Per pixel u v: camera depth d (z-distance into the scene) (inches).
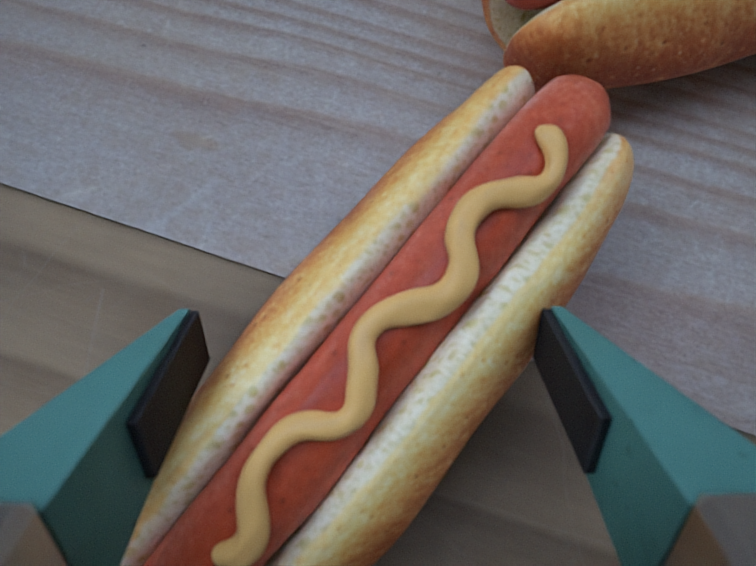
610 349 3.52
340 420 3.56
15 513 2.13
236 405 3.78
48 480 2.45
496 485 5.30
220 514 3.51
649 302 5.68
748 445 2.66
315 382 3.75
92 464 2.69
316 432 3.51
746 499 2.18
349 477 3.75
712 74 6.31
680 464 2.54
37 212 5.94
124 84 6.25
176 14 6.47
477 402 4.01
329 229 5.85
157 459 3.31
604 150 4.28
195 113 6.17
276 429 3.50
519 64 5.23
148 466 3.22
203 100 6.21
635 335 5.60
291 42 6.39
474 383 3.90
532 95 4.60
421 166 4.17
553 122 4.01
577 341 3.62
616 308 5.66
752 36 5.16
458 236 3.76
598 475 3.27
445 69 6.31
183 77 6.27
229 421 3.75
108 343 5.61
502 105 4.31
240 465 3.63
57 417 2.87
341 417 3.57
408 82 6.27
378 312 3.70
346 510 3.63
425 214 4.24
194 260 5.82
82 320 5.66
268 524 3.42
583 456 3.32
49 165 6.01
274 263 5.76
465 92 6.24
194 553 3.44
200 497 3.68
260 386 3.80
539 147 3.96
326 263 4.12
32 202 5.97
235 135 6.10
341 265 4.03
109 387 3.13
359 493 3.65
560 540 5.19
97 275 5.78
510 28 5.79
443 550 5.16
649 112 6.19
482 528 5.21
